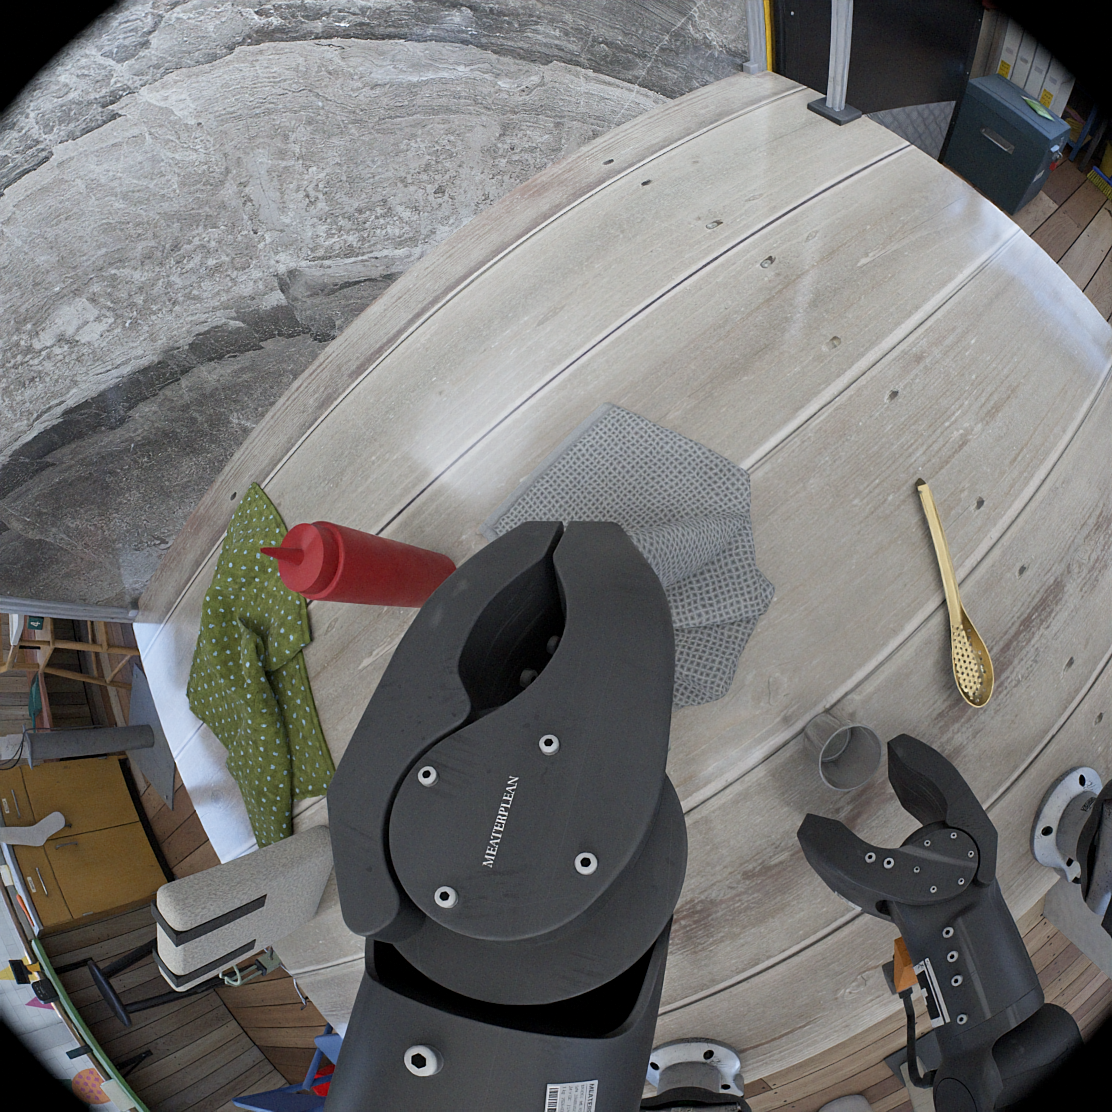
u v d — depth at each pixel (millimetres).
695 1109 222
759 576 357
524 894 63
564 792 76
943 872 161
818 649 346
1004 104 485
